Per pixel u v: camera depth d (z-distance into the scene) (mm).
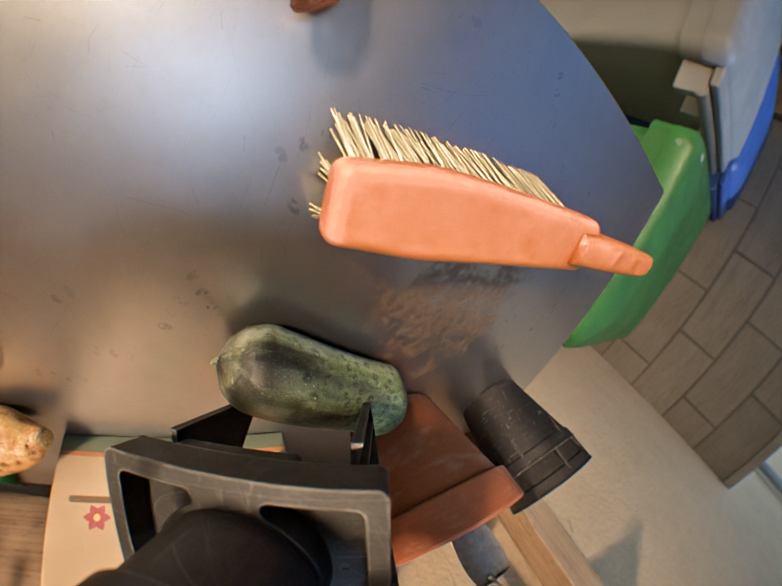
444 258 112
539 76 142
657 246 409
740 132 382
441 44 113
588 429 708
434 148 131
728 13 202
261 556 53
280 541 62
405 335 229
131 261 108
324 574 64
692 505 520
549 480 267
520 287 263
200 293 135
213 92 89
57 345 104
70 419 130
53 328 99
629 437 735
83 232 89
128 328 124
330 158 127
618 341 1158
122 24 57
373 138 112
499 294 254
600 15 419
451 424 268
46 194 72
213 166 106
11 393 96
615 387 1001
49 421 121
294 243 145
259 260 141
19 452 83
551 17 120
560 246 139
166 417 171
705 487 603
